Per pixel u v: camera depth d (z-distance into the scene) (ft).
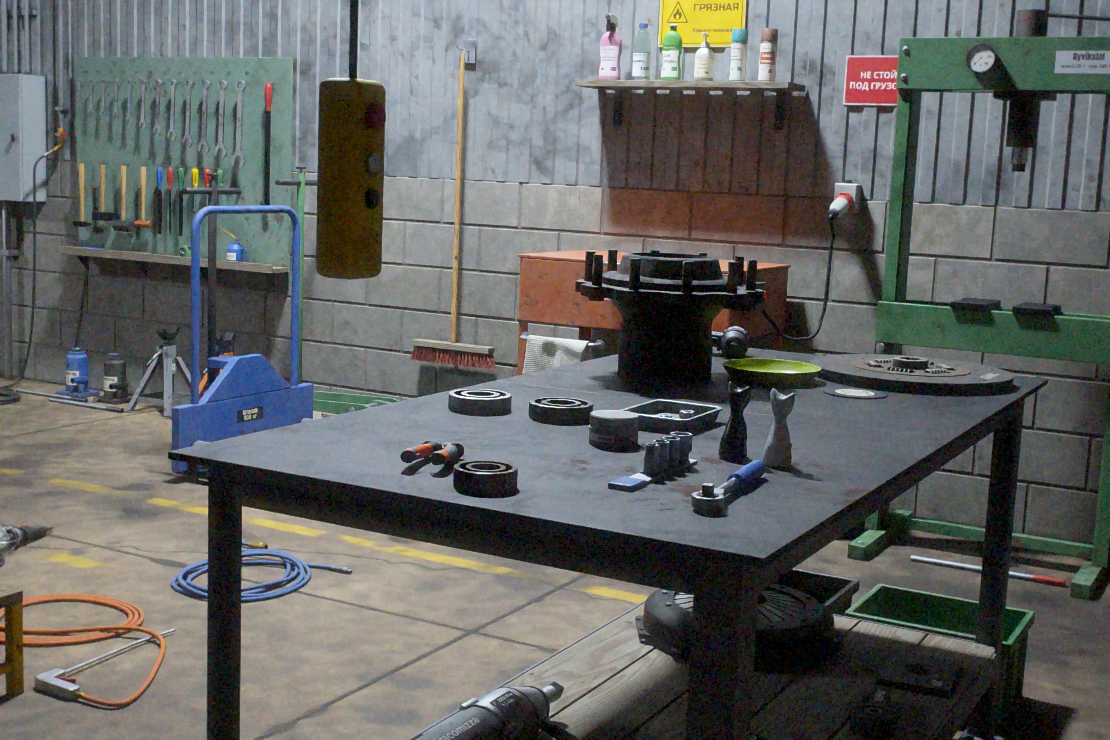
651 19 18.563
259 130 21.769
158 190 22.716
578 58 19.141
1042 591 14.652
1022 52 14.868
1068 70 14.666
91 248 23.677
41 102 24.062
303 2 21.304
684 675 9.648
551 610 13.342
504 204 19.954
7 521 15.663
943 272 17.075
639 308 9.243
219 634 6.694
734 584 5.371
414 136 20.562
